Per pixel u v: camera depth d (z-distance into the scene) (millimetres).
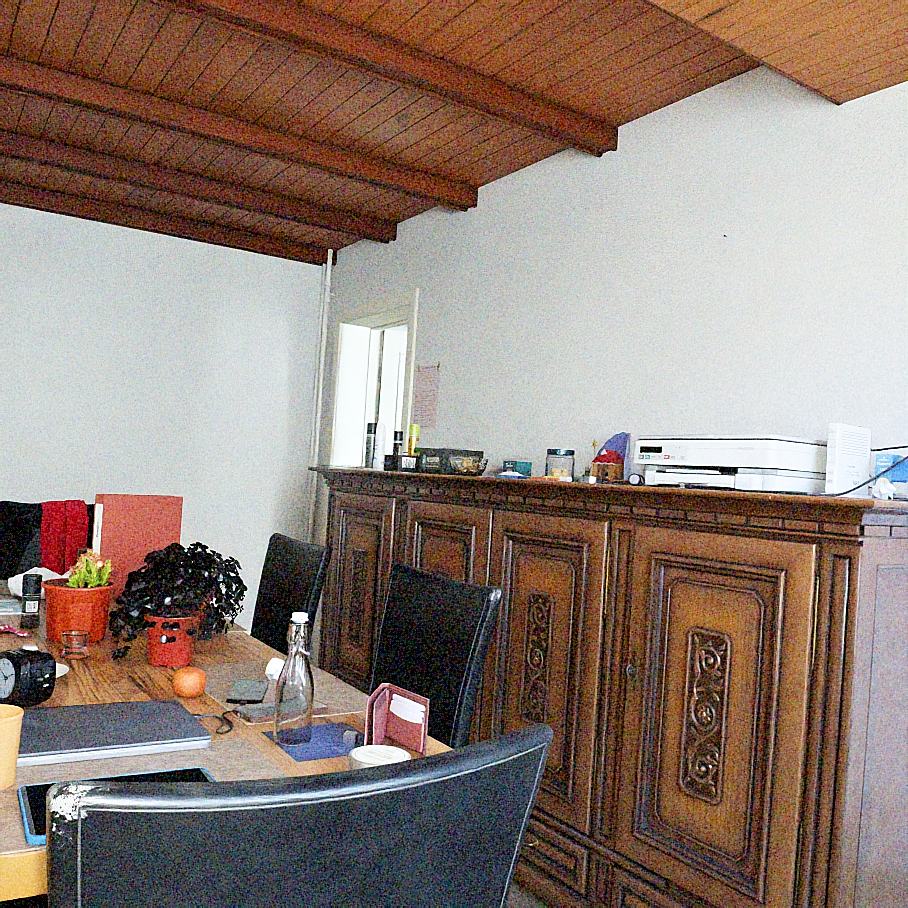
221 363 4594
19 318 4031
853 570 1643
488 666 2617
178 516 2742
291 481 4828
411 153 3308
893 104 2082
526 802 765
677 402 2632
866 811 1674
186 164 3568
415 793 668
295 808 610
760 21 1844
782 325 2326
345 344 4750
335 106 2912
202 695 1554
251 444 4694
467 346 3654
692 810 1922
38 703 1415
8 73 2637
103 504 2526
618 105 2766
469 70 2584
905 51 1913
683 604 1992
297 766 1216
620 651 2171
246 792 595
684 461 2050
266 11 2218
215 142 3095
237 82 2763
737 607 1862
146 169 3580
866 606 1648
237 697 1522
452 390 3731
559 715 2331
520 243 3381
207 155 3450
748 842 1792
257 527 4718
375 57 2402
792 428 2279
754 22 1850
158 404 4408
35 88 2684
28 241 4047
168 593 1847
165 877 575
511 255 3427
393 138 3168
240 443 4659
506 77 2623
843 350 2165
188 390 4495
